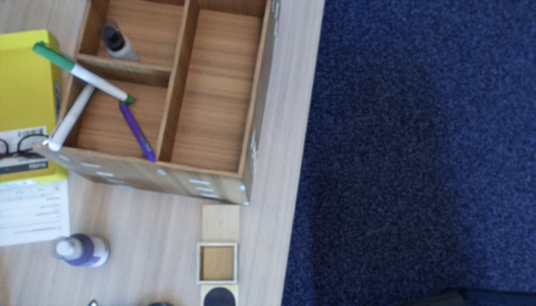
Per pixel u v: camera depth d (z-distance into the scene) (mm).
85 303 841
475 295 1321
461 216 1602
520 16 1728
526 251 1583
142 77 683
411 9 1731
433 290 1560
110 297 843
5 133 886
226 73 716
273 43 870
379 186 1618
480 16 1727
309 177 1623
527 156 1639
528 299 1053
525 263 1576
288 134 896
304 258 1576
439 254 1580
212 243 796
